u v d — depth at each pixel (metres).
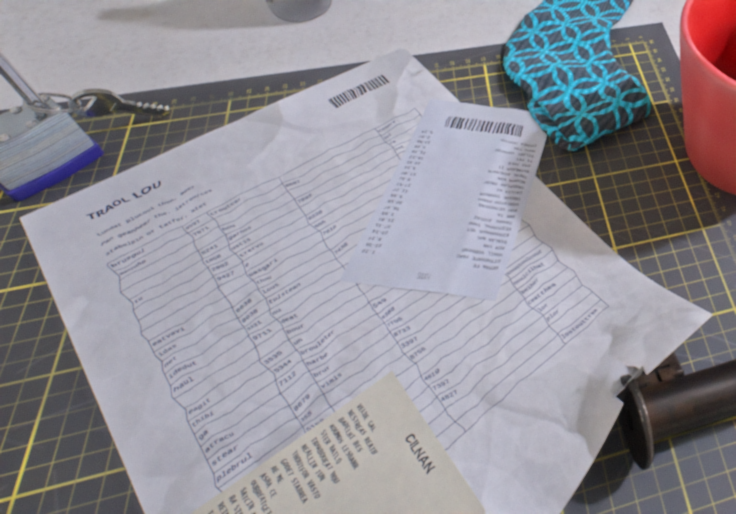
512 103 0.417
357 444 0.275
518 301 0.325
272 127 0.386
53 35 0.427
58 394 0.280
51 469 0.261
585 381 0.289
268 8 0.462
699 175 0.390
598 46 0.449
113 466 0.264
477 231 0.349
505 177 0.375
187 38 0.435
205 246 0.331
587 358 0.299
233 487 0.261
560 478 0.263
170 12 0.451
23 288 0.310
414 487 0.266
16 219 0.334
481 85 0.425
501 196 0.366
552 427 0.277
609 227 0.360
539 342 0.310
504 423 0.284
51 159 0.342
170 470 0.264
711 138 0.347
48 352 0.291
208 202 0.348
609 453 0.282
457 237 0.346
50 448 0.266
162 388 0.285
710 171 0.373
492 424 0.284
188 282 0.318
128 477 0.262
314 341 0.303
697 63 0.316
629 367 0.280
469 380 0.297
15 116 0.332
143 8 0.451
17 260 0.319
